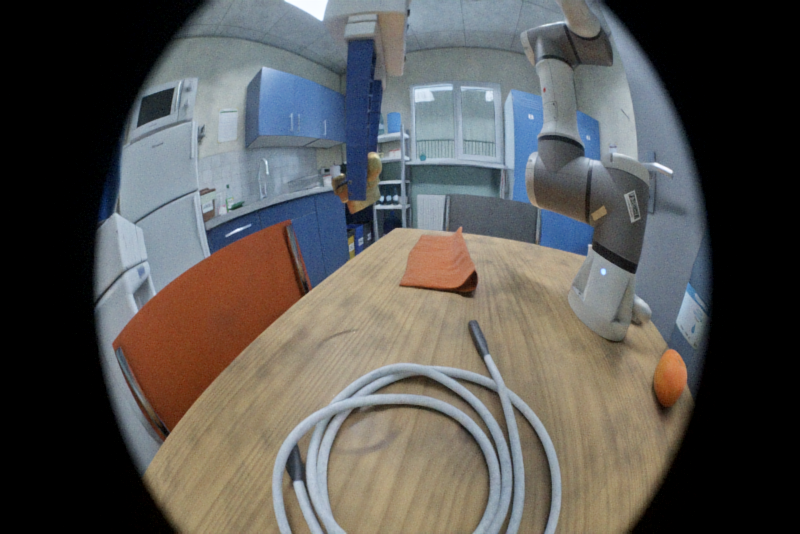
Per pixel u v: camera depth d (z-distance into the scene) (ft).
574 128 0.448
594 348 0.413
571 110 0.415
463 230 2.215
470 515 0.178
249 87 2.446
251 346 0.530
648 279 0.474
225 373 0.399
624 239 0.326
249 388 0.384
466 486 0.229
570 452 0.200
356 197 0.403
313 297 0.827
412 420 0.367
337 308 0.749
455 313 0.695
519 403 0.340
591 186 0.429
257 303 0.835
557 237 4.645
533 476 0.200
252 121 2.892
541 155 0.641
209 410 0.266
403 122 6.439
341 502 0.207
